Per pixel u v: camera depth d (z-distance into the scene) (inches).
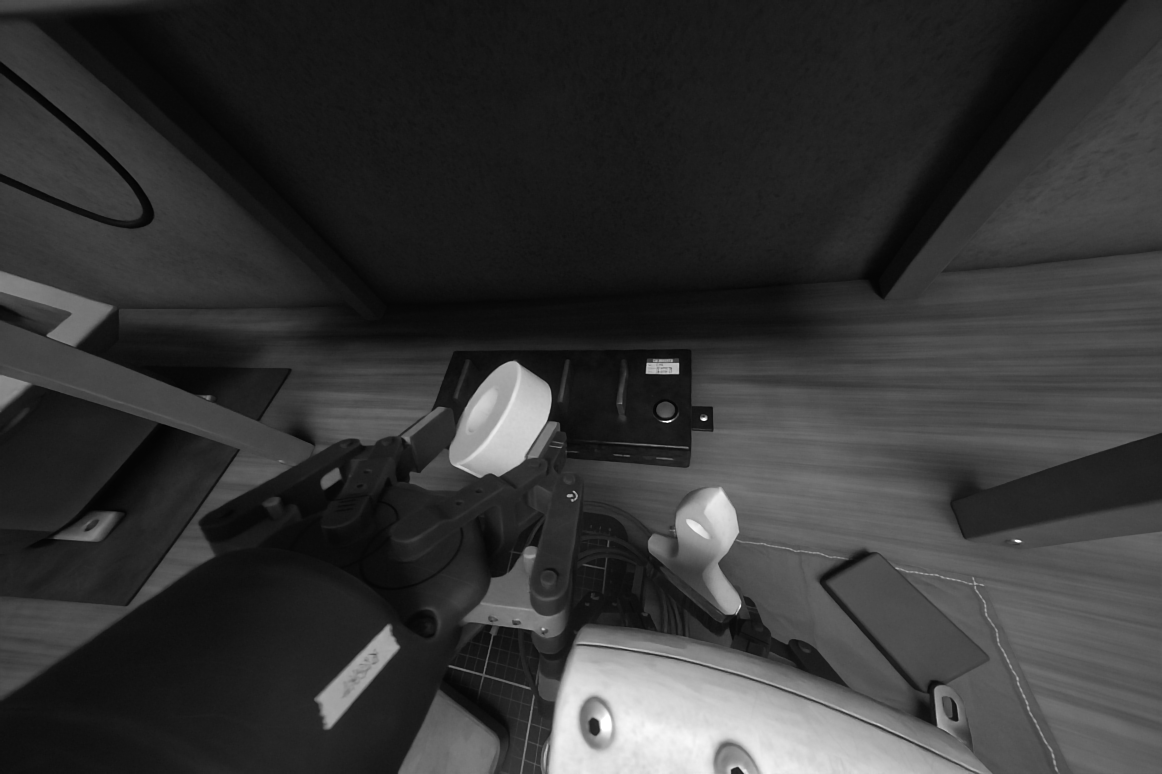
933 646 11.49
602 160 15.54
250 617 3.36
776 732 2.44
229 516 5.76
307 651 3.33
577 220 18.06
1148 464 8.82
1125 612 11.83
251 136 17.65
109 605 19.34
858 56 12.24
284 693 3.13
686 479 15.69
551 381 17.09
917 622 11.76
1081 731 11.02
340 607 3.62
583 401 16.18
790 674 2.80
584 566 14.88
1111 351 14.89
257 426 18.57
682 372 15.74
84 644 3.46
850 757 2.36
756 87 13.01
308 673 3.26
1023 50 12.07
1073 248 16.63
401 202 18.94
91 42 14.59
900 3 11.41
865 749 2.39
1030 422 14.25
